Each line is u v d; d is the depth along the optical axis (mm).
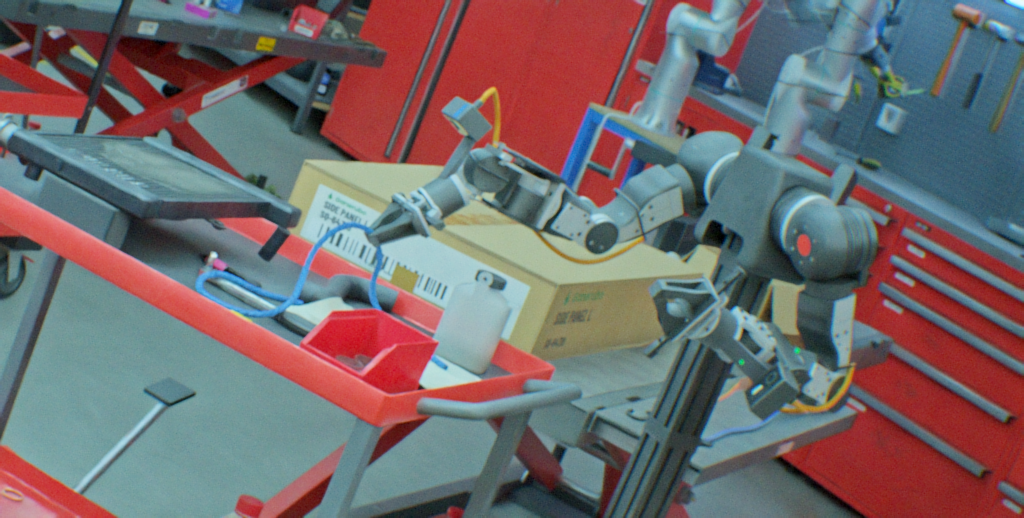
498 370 3068
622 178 7571
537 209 3045
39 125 6676
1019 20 6732
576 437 3356
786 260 2996
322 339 2721
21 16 5579
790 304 4348
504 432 3064
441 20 8705
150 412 4088
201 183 3093
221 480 4638
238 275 2988
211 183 3119
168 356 5390
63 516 3447
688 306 2752
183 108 6641
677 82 6817
